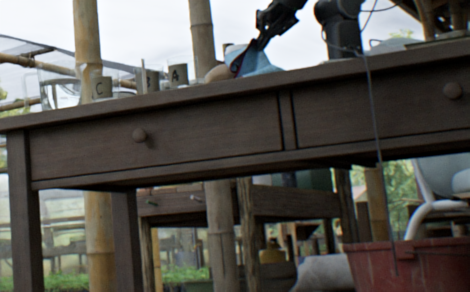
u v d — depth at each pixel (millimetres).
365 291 2011
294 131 2002
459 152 2276
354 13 2030
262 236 5898
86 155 2267
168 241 16778
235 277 3833
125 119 2224
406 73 1892
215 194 3900
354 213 6279
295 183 5300
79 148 2281
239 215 4505
